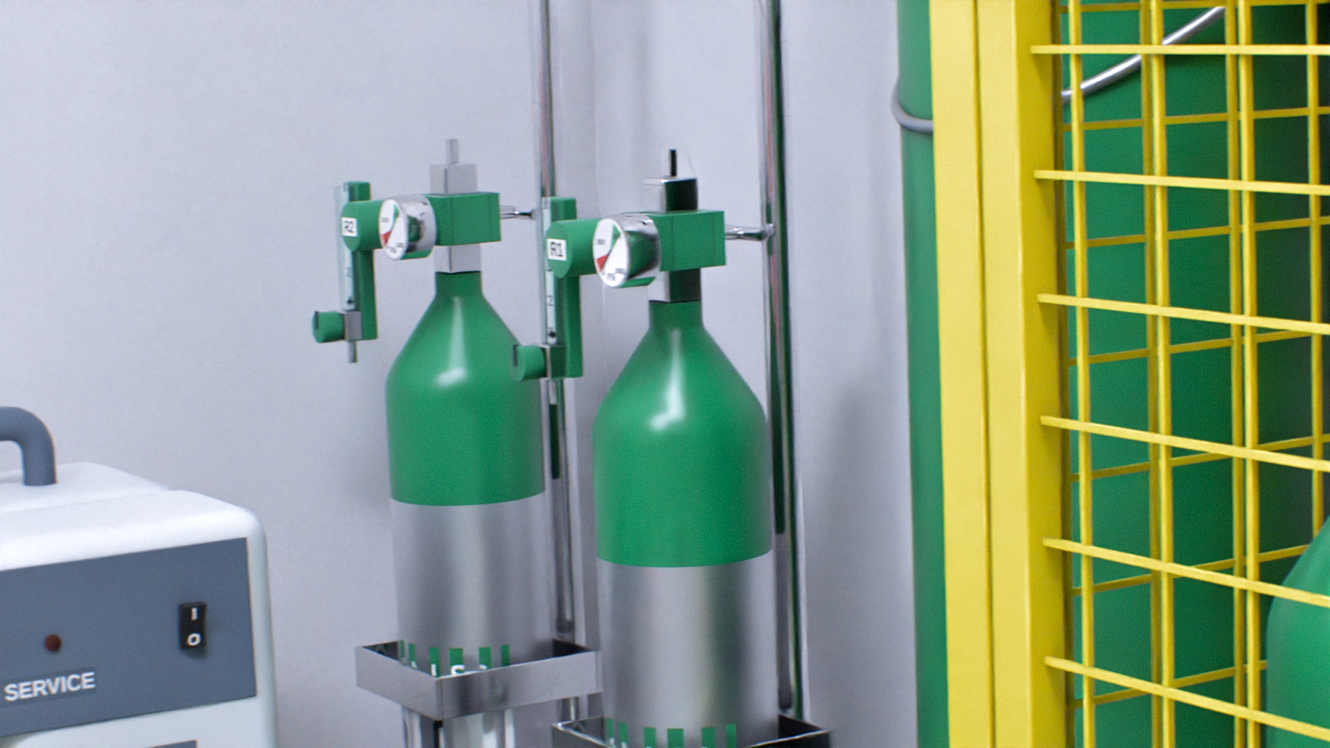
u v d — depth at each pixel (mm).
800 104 2063
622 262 1744
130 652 1692
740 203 2142
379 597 2245
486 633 2066
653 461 1797
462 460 2049
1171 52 1117
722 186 2160
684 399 1801
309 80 2175
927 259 1533
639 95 2248
